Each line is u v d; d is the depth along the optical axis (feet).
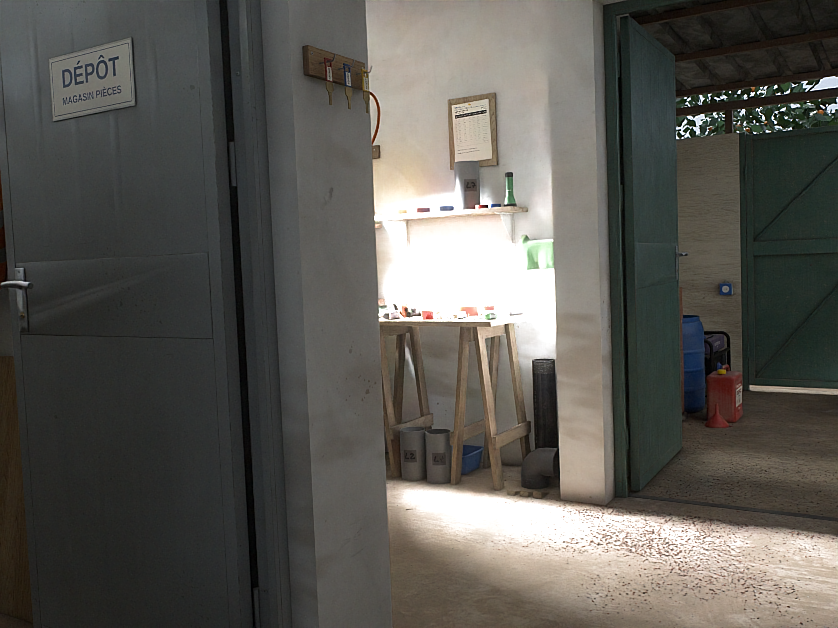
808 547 9.449
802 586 8.377
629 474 12.818
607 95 11.322
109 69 6.550
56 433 7.298
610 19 11.220
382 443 6.953
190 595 6.540
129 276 6.626
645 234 12.115
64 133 6.922
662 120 13.067
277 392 6.211
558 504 11.453
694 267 20.359
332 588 6.364
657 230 12.759
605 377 11.350
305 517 6.208
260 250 6.052
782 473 12.564
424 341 14.415
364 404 6.729
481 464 13.839
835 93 18.602
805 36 16.139
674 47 17.009
